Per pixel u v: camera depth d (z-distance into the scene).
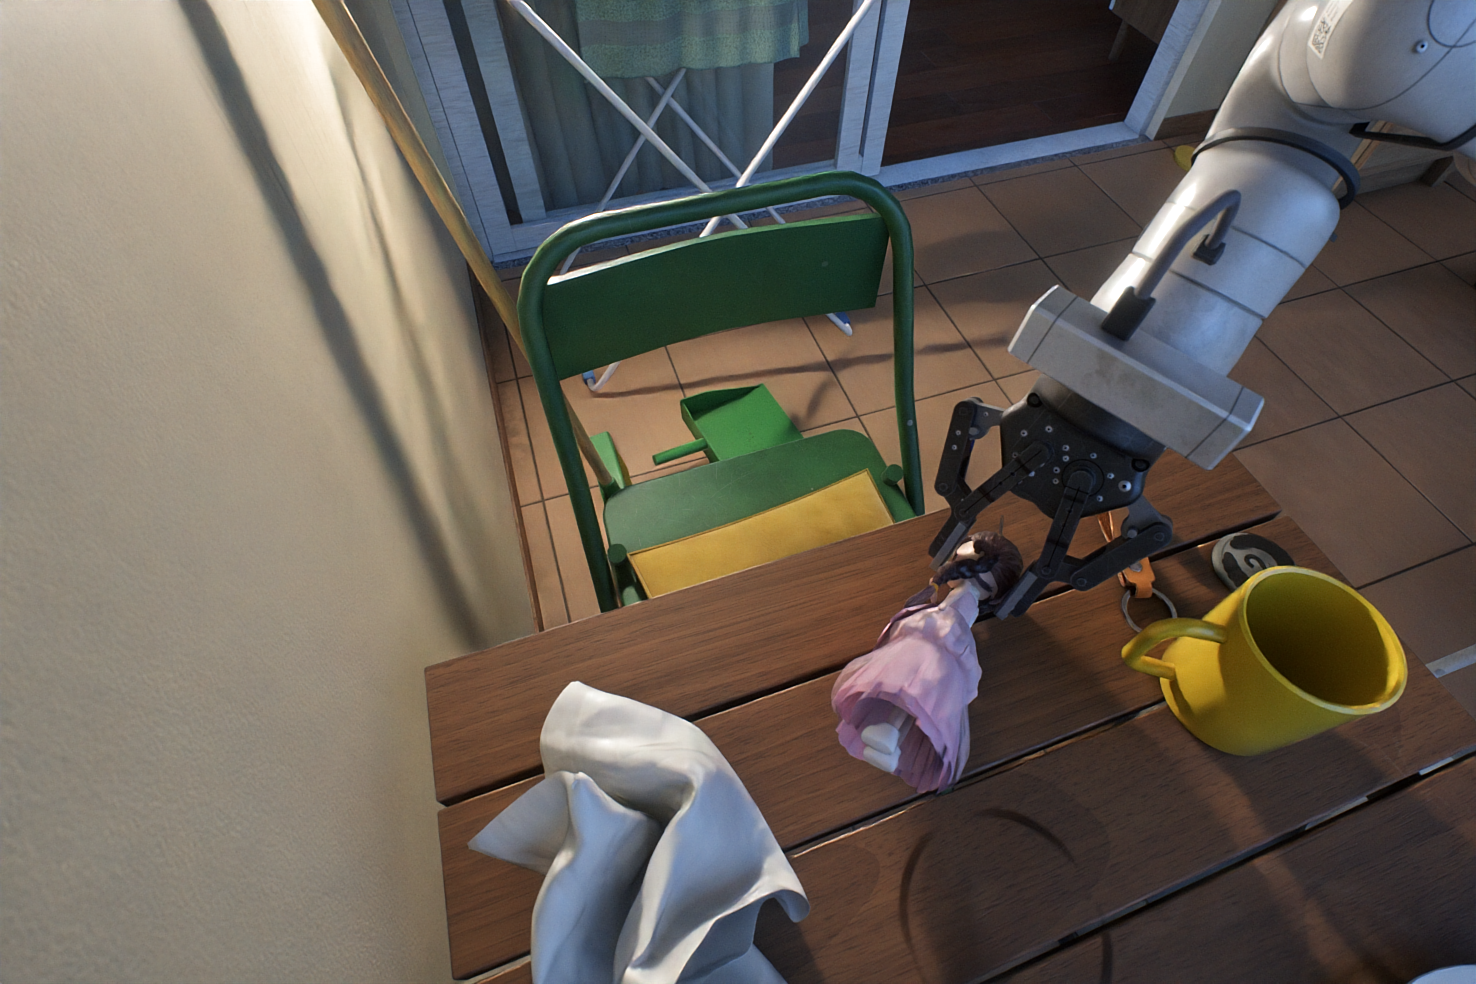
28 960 0.174
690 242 0.683
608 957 0.345
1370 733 0.430
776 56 1.361
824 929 0.366
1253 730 0.387
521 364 1.589
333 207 0.642
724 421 1.506
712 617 0.463
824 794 0.403
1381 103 0.285
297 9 0.712
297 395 0.439
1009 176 2.058
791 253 0.725
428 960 0.403
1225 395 0.266
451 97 1.475
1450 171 2.045
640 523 0.833
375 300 0.702
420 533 0.632
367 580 0.471
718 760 0.383
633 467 1.436
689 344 1.638
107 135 0.308
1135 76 2.417
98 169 0.294
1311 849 0.393
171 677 0.253
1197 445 0.271
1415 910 0.377
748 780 0.406
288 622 0.349
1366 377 1.629
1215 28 1.935
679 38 1.299
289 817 0.303
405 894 0.397
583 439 1.094
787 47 1.370
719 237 0.688
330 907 0.316
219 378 0.347
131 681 0.233
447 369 1.010
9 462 0.209
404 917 0.387
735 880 0.358
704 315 0.759
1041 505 0.407
